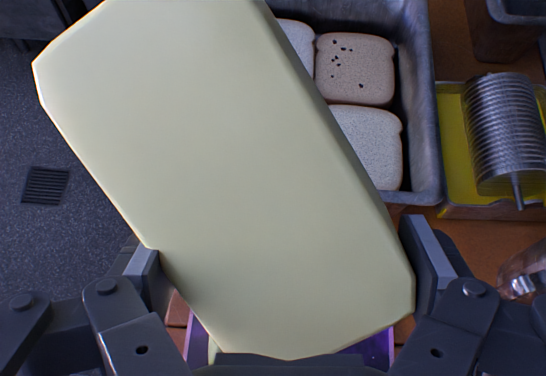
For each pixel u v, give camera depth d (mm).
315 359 95
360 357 95
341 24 644
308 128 118
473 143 516
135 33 114
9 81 1704
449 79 633
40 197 1500
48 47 118
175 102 119
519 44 602
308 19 641
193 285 134
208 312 136
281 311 134
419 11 552
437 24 678
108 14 114
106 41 116
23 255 1413
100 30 115
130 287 114
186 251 131
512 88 507
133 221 130
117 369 84
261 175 122
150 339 91
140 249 132
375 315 132
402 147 534
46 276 1385
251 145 120
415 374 82
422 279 127
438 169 457
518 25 570
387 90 586
